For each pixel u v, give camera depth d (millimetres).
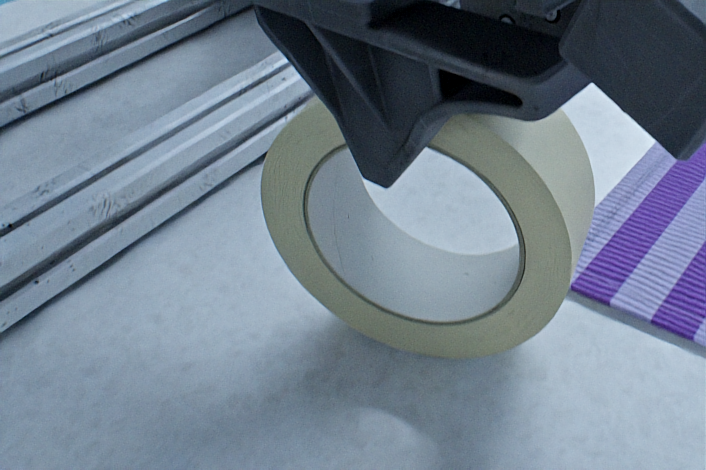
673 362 322
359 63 237
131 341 325
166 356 319
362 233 330
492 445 288
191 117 404
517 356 323
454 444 289
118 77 500
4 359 316
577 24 144
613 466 282
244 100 416
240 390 306
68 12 575
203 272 359
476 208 400
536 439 291
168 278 355
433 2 214
